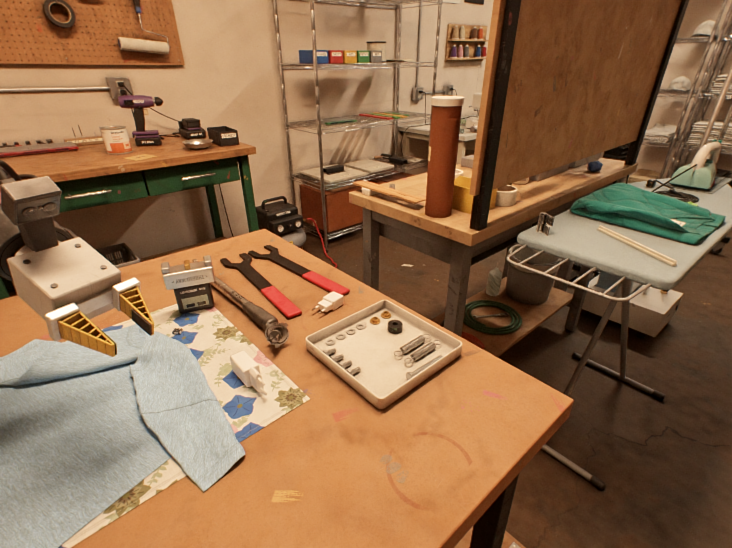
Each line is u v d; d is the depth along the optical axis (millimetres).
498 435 564
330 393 634
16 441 560
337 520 463
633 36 1353
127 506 480
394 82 3564
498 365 691
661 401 1782
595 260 1012
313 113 3140
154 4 2248
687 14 3853
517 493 1407
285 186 3199
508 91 1004
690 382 1886
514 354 2053
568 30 1085
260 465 524
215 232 2877
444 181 1161
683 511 1363
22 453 543
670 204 1270
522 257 2203
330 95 3185
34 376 647
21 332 782
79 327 441
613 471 1484
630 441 1598
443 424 581
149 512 474
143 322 468
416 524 459
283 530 454
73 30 2074
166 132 2517
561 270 2472
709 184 1464
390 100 3605
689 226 1174
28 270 445
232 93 2694
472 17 3923
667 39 1549
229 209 2958
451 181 1170
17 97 2045
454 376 667
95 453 540
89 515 470
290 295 896
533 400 621
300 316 823
